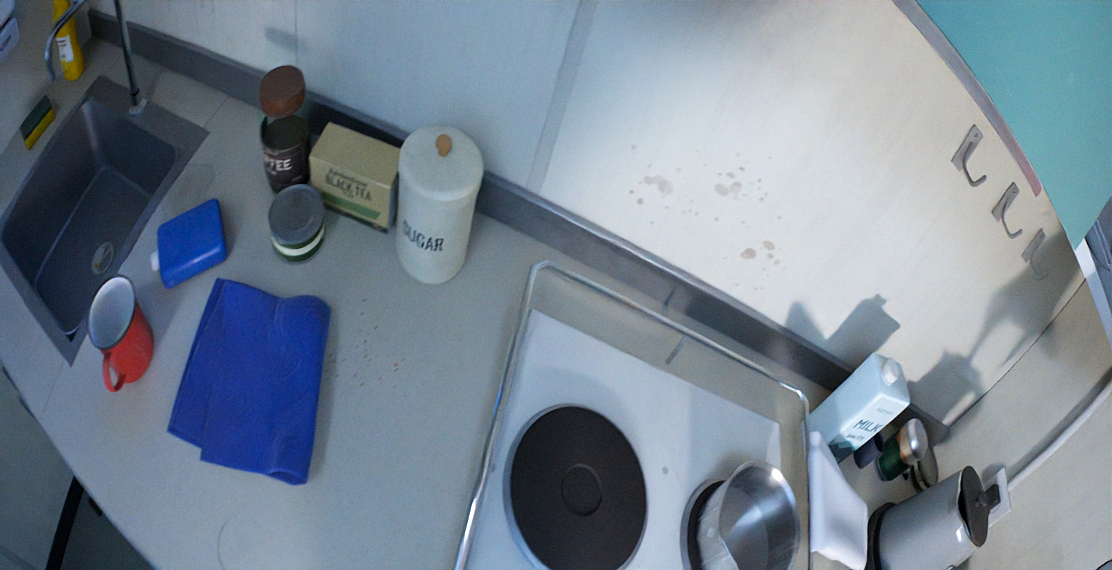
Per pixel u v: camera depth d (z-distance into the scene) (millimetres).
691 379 721
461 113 664
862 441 658
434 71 630
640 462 609
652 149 628
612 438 607
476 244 721
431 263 633
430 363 608
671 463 627
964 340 651
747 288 731
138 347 428
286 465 452
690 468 631
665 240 717
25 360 351
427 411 576
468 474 554
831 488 543
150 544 364
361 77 659
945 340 667
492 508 531
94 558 814
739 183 622
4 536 455
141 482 391
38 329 382
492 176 712
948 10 170
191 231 537
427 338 623
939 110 449
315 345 529
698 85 554
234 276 566
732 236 679
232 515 429
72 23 524
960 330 641
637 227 715
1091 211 172
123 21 506
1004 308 574
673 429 654
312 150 611
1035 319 554
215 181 622
